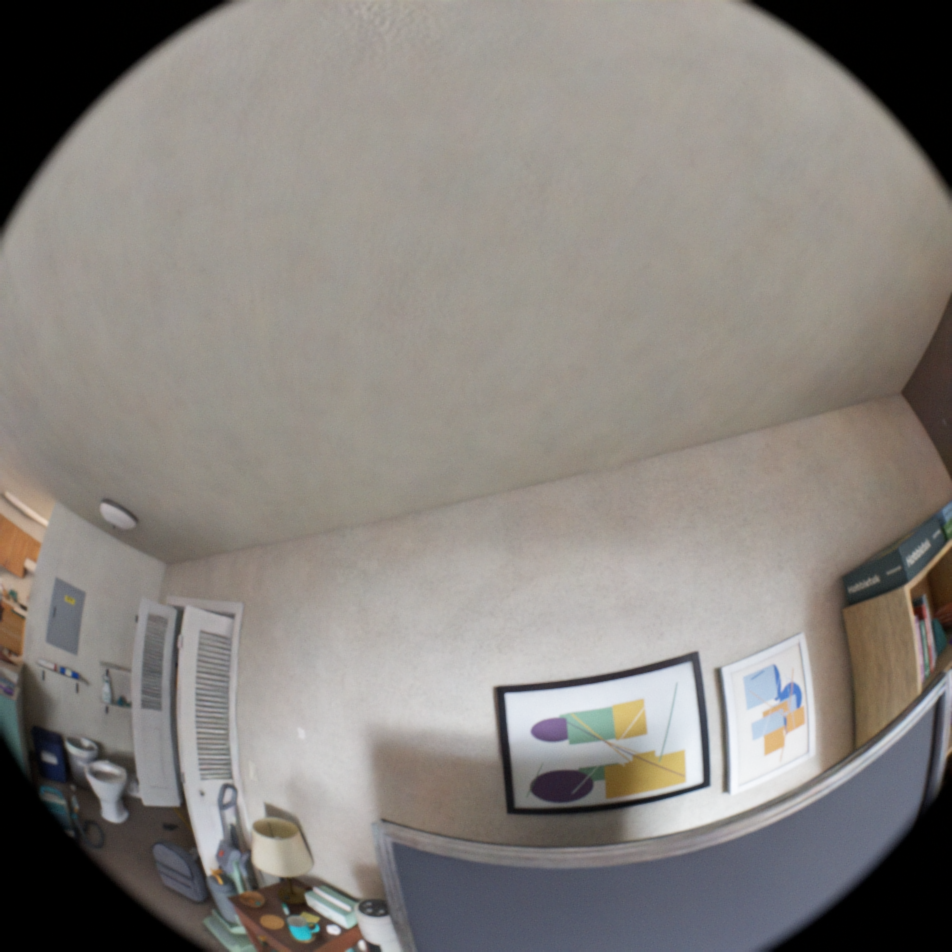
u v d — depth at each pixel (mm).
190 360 477
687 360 625
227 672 1071
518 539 1005
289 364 566
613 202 338
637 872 117
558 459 960
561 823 493
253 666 1071
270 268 376
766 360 594
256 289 401
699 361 625
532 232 396
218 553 1605
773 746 377
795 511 688
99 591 1119
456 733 736
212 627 1100
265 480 930
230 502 1040
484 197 342
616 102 181
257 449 787
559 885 133
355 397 679
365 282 447
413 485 1030
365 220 350
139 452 680
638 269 444
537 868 157
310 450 824
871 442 603
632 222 365
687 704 564
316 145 217
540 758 616
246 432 719
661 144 229
